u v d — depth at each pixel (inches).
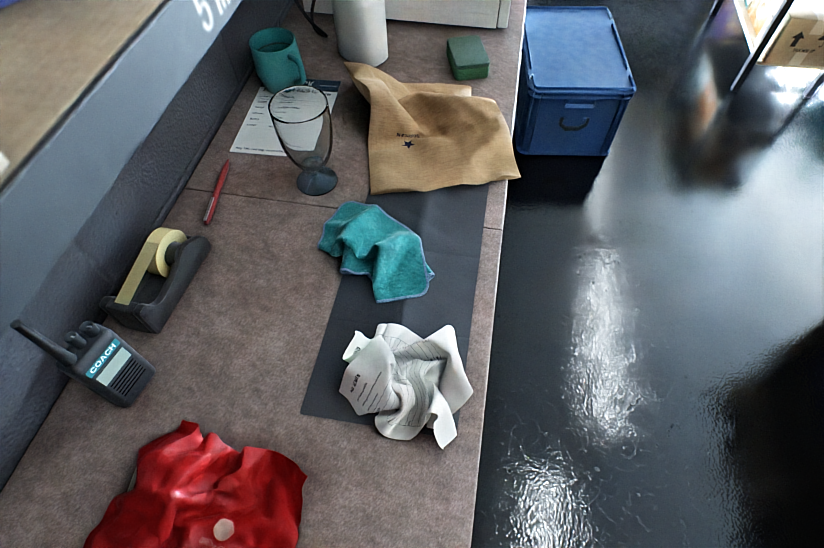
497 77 36.77
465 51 36.48
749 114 88.19
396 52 38.63
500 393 59.94
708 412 58.50
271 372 23.92
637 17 106.02
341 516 20.39
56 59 7.42
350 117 34.37
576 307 66.53
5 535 20.12
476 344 24.67
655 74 94.91
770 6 87.49
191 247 26.18
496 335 64.28
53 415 22.83
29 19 8.03
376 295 25.83
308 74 37.13
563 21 82.62
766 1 88.93
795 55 84.17
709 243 72.35
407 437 21.82
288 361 24.23
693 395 59.66
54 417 22.78
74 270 23.39
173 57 8.58
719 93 91.54
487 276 26.92
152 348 24.67
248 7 35.74
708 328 64.65
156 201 28.58
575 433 57.23
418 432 21.09
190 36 8.96
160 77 8.32
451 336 23.45
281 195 30.34
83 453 21.88
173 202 30.18
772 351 62.79
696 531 51.58
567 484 54.17
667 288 68.10
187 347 24.69
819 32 80.66
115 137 7.51
